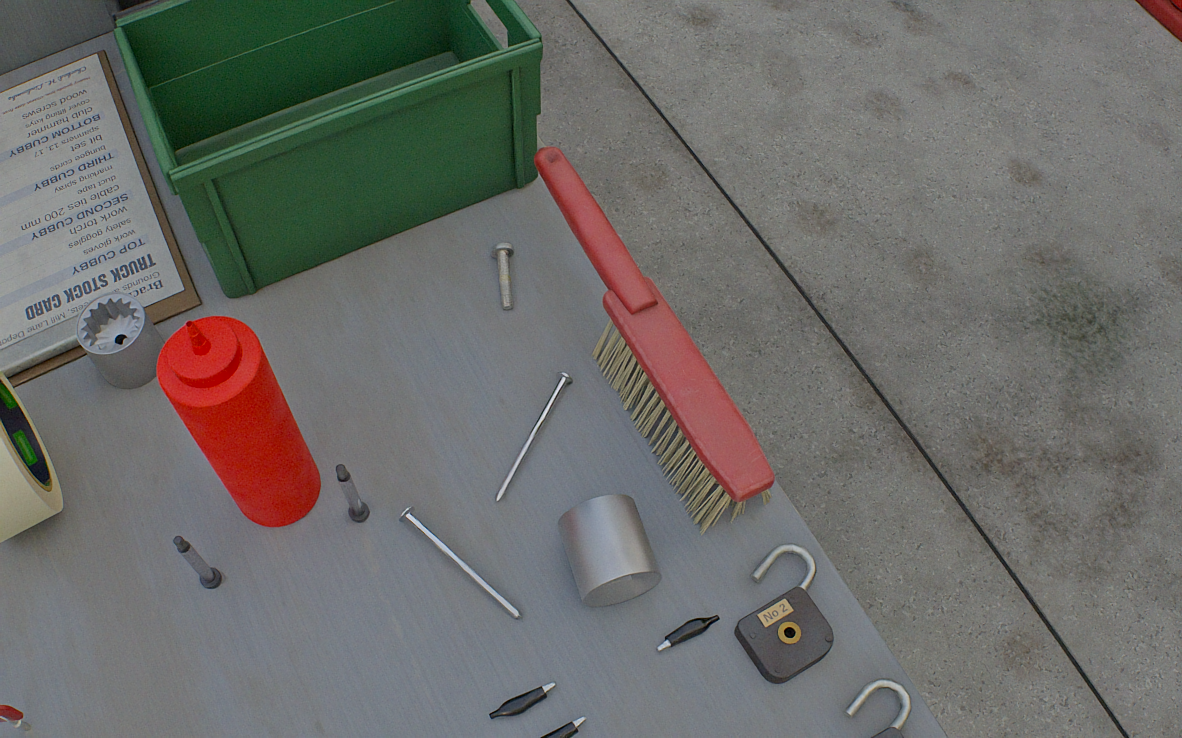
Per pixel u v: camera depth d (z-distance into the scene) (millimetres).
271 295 728
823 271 1782
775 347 1697
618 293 660
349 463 662
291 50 772
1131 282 1799
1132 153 1974
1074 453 1612
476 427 679
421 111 671
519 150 744
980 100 2026
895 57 2080
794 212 1848
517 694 590
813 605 608
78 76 838
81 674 581
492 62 661
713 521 650
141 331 651
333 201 697
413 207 744
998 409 1650
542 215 773
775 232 1822
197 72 742
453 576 626
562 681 595
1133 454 1614
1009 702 1399
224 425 522
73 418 671
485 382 697
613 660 602
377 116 648
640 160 1899
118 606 605
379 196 716
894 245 1818
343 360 702
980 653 1437
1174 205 1906
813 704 591
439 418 682
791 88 2016
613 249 669
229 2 709
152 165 790
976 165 1930
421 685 590
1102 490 1578
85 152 792
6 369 673
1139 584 1495
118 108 819
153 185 776
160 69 723
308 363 700
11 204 762
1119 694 1404
